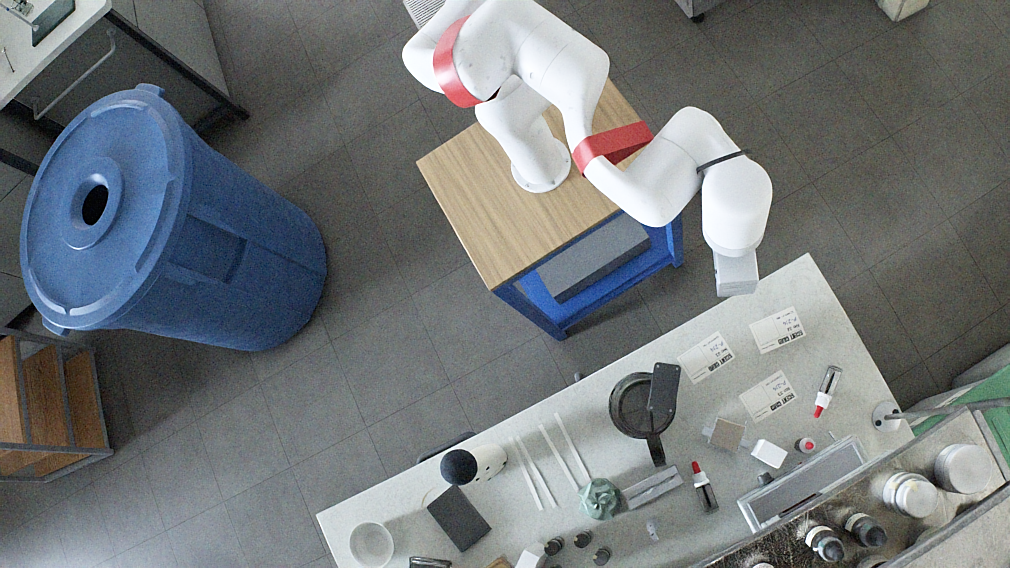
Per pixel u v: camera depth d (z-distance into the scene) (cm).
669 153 70.1
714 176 68.5
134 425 244.8
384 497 120.6
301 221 226.9
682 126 70.7
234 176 189.0
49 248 164.7
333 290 235.0
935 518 65.1
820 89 208.7
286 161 253.3
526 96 112.1
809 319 109.6
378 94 249.6
